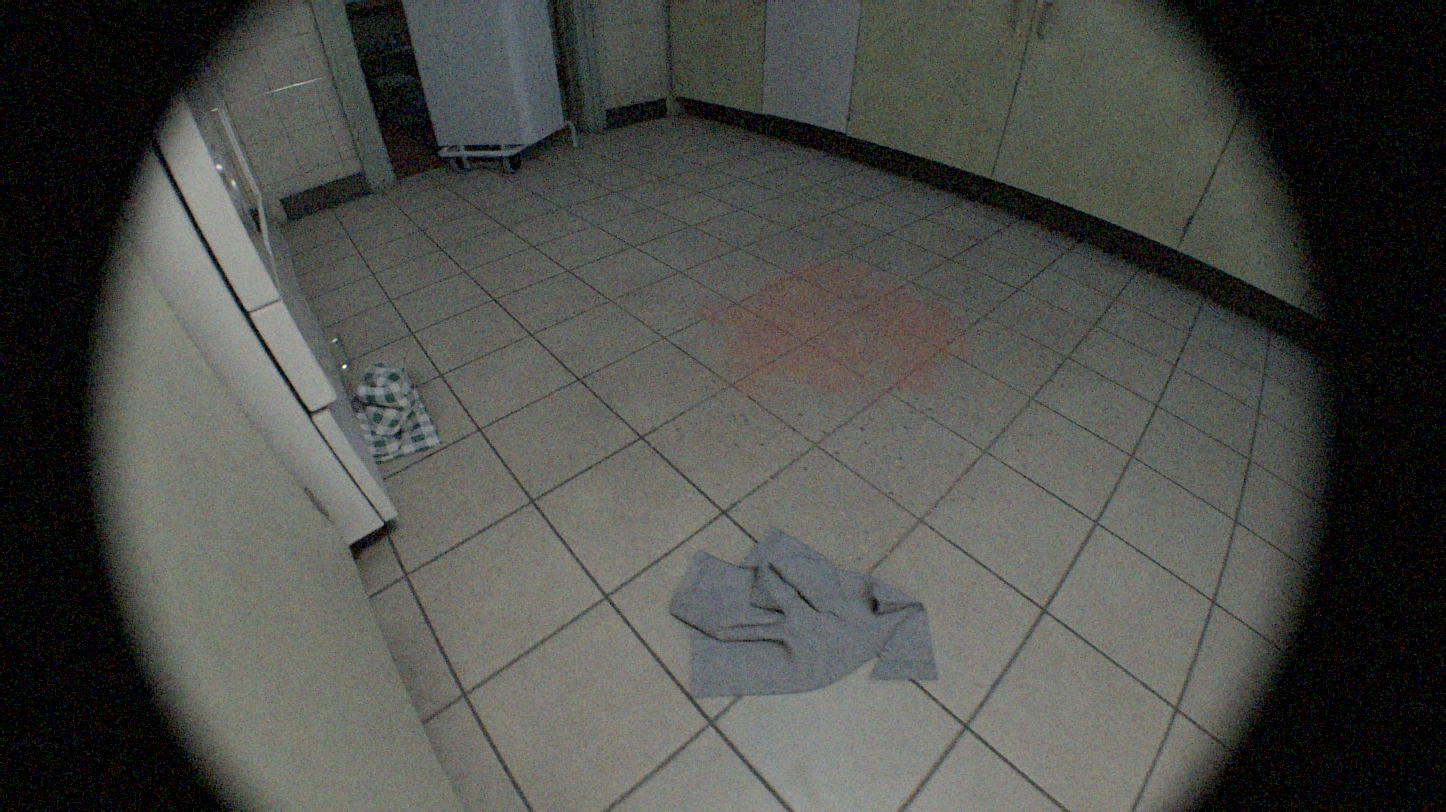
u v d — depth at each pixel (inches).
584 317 43.27
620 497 29.42
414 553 26.48
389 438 32.57
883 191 66.10
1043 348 40.12
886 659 22.35
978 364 38.44
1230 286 46.06
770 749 19.79
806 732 20.25
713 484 30.10
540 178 70.84
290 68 54.73
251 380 17.20
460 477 30.45
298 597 13.33
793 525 27.97
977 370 37.89
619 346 40.14
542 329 42.04
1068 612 23.61
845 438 32.75
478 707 20.81
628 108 91.43
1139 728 19.14
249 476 14.51
